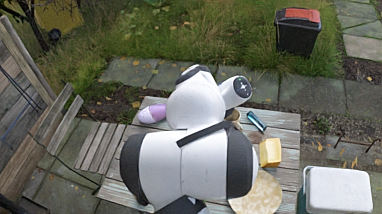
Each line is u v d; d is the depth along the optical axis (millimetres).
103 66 2806
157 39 2865
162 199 370
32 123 1921
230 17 2967
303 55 2313
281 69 2312
